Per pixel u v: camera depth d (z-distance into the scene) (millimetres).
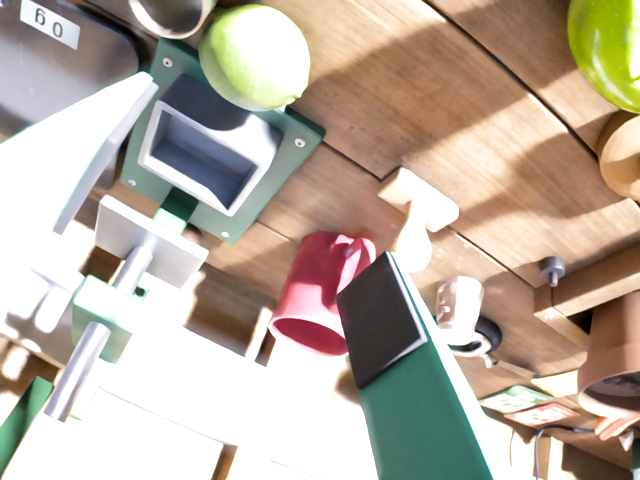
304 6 250
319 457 517
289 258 486
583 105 246
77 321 252
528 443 771
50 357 413
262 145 308
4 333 400
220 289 592
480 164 311
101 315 229
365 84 285
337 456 529
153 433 475
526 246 365
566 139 270
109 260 530
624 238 321
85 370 225
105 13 285
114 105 63
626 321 320
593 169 281
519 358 530
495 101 266
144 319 481
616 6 141
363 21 248
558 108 254
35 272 437
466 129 290
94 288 232
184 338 496
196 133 345
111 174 418
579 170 286
